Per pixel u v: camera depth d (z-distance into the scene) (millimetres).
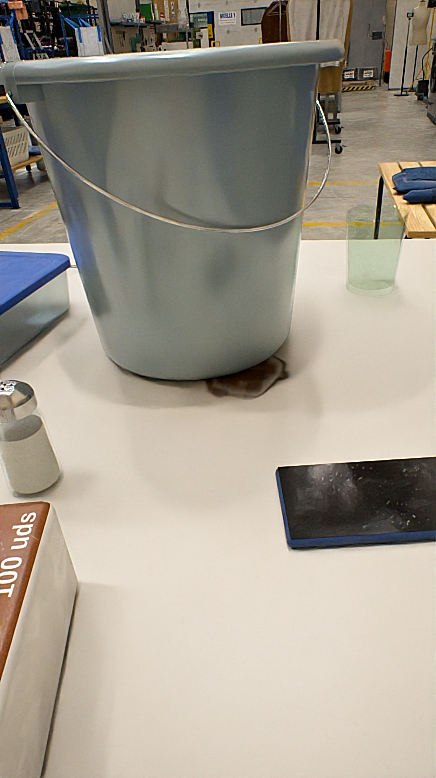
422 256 759
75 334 612
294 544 331
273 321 500
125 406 481
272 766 235
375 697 257
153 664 277
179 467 407
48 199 4488
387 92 10991
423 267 724
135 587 318
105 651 285
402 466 381
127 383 515
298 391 486
